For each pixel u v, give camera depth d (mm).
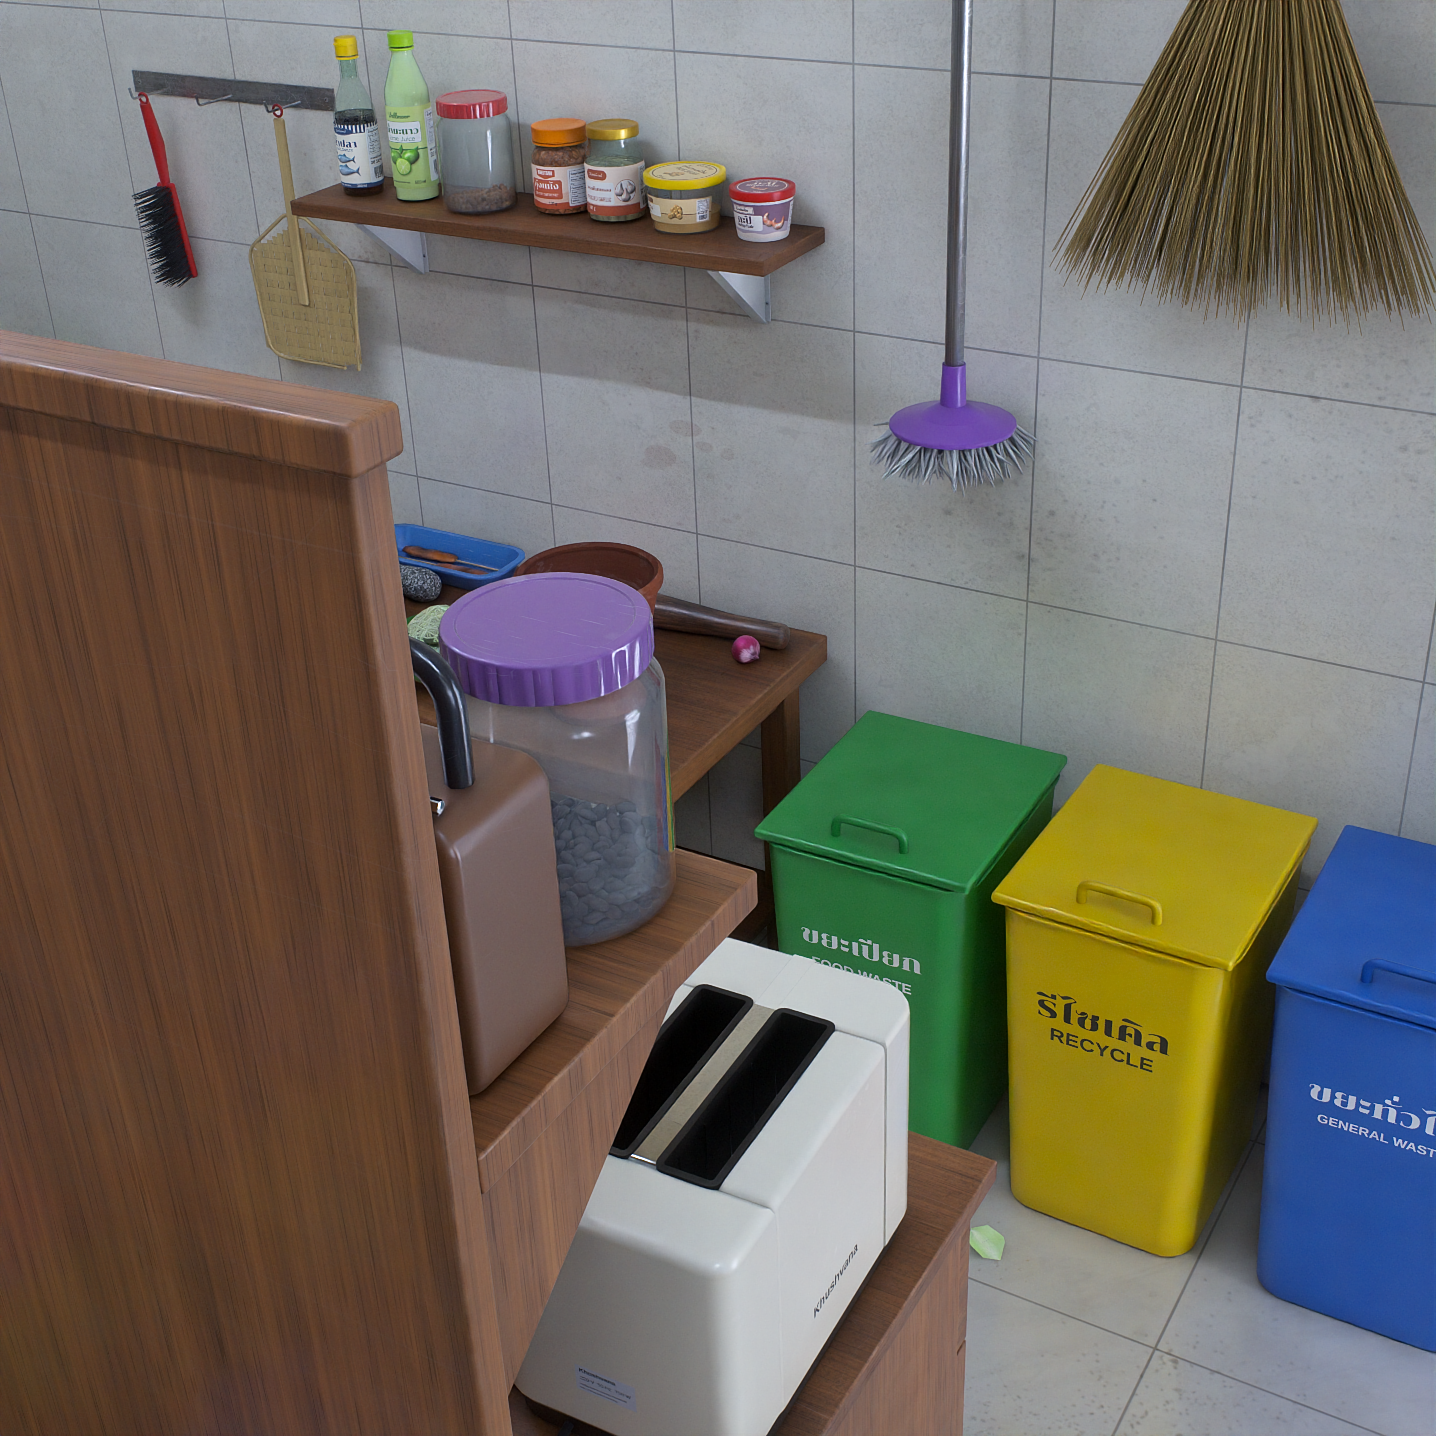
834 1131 1106
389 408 590
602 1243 1039
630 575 2492
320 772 659
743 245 2358
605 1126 854
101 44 2898
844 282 2437
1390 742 2337
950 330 2273
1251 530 2306
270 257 2849
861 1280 1209
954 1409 1420
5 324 3297
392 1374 813
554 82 2523
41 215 3131
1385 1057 2070
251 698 660
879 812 2401
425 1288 770
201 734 684
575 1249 1053
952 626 2585
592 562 2507
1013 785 2444
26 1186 907
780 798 2748
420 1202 745
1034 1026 2309
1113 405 2325
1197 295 2211
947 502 2503
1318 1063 2119
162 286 3062
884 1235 1236
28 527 681
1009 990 2318
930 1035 2406
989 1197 2489
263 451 597
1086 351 2311
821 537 2629
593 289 2639
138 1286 894
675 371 2630
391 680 629
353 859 671
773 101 2375
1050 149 2223
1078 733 2559
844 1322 1211
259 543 623
